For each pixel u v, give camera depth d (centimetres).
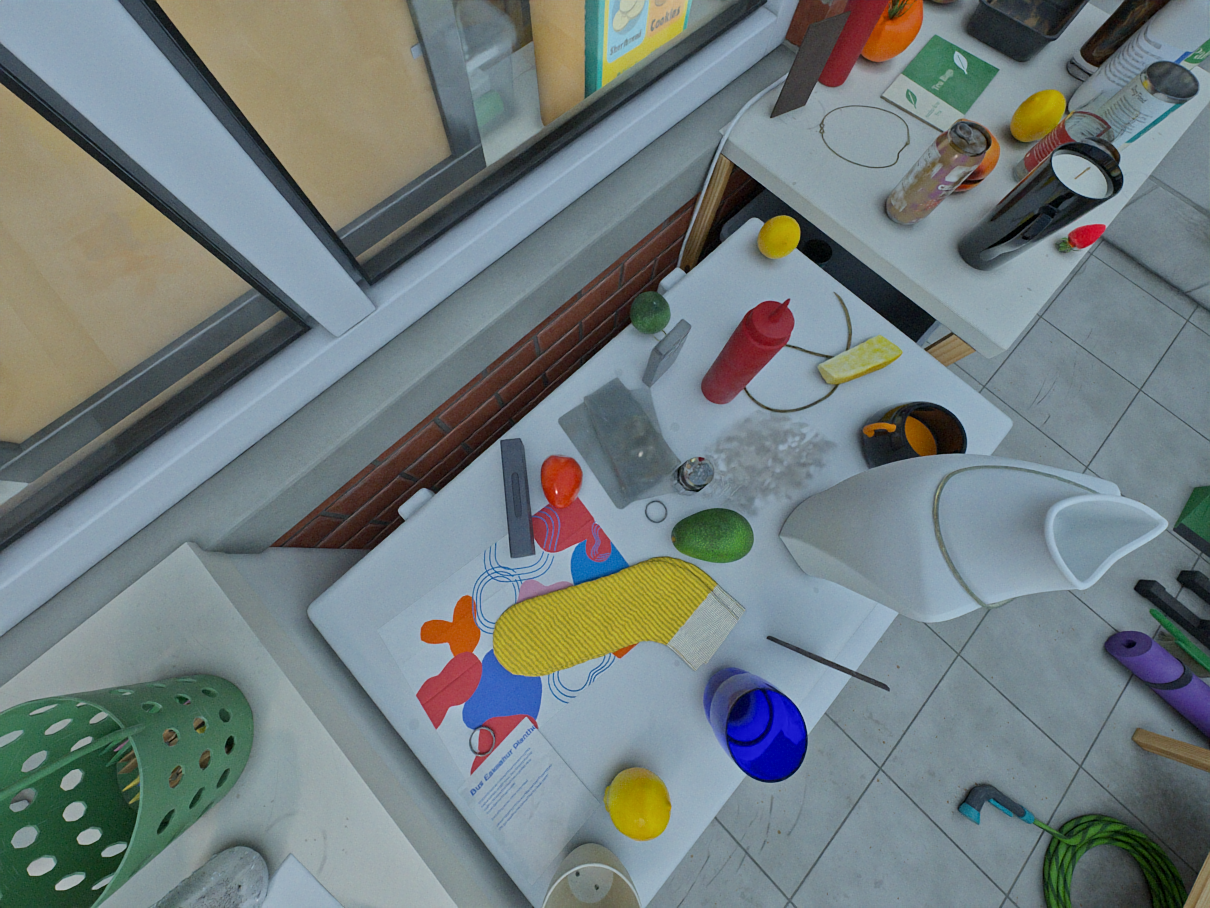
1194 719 123.1
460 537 52.6
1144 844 117.0
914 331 86.4
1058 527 30.5
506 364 71.0
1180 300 169.3
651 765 46.9
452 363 55.7
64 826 35.2
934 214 62.4
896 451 52.2
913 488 34.4
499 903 42.8
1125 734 126.8
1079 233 58.9
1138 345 163.1
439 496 54.0
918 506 33.2
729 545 46.9
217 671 42.5
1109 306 167.3
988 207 63.2
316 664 47.8
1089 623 134.9
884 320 63.2
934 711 126.6
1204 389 159.0
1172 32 57.0
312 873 38.5
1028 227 49.4
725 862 114.8
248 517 48.1
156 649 42.8
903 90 68.4
